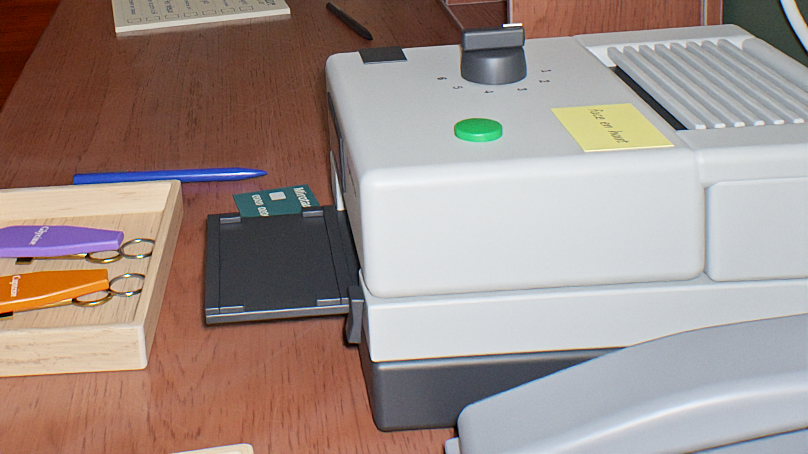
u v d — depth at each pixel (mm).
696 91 595
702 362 446
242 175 851
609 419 439
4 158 933
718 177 523
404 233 526
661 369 450
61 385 617
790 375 429
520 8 934
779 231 529
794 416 427
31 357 625
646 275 534
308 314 580
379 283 533
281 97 1023
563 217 526
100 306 683
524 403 467
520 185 522
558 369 544
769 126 545
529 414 460
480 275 532
